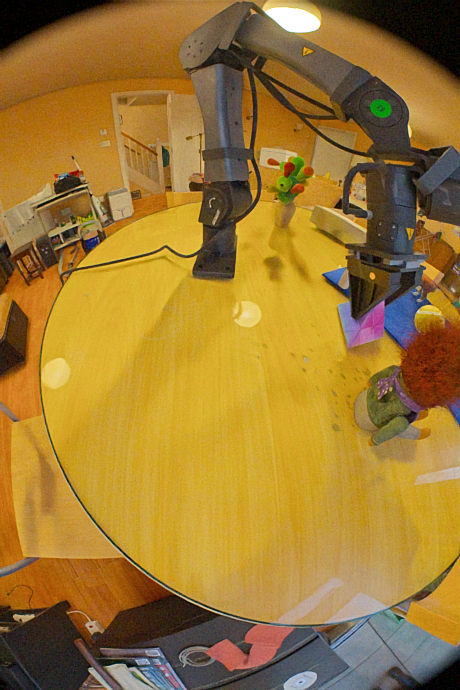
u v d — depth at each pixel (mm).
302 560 131
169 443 195
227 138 172
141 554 135
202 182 1674
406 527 130
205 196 258
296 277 355
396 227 130
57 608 338
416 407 125
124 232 474
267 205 657
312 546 138
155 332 271
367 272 180
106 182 2057
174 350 255
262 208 621
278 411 215
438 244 1720
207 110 138
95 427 200
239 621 299
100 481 170
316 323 289
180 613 372
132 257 361
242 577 125
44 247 1597
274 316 292
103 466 178
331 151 2831
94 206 2114
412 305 334
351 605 91
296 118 1978
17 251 1338
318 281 354
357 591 100
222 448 194
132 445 192
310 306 310
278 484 174
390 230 137
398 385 139
